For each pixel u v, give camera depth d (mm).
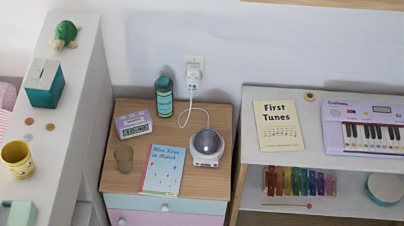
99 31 1607
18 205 1135
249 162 1657
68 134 1310
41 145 1289
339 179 2098
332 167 1650
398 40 1632
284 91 1824
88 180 1588
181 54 1751
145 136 1837
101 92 1699
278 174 2072
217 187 1722
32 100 1333
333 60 1728
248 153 1665
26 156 1170
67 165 1328
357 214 2007
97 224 1827
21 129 1316
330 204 2030
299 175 2080
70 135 1310
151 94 1947
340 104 1727
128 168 1757
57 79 1339
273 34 1645
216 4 1556
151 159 1762
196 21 1620
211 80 1856
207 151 1729
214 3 1553
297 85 1849
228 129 1865
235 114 2020
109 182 1723
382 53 1685
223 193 1709
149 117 1794
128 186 1716
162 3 1566
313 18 1578
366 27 1595
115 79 1886
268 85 1859
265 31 1637
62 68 1443
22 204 1137
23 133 1309
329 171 2119
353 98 1813
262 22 1605
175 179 1718
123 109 1906
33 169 1234
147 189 1693
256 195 2045
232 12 1579
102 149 1778
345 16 1563
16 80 1928
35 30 1699
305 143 1694
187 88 1903
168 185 1704
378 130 1673
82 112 1453
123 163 1768
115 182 1724
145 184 1704
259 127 1720
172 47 1725
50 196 1205
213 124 1876
